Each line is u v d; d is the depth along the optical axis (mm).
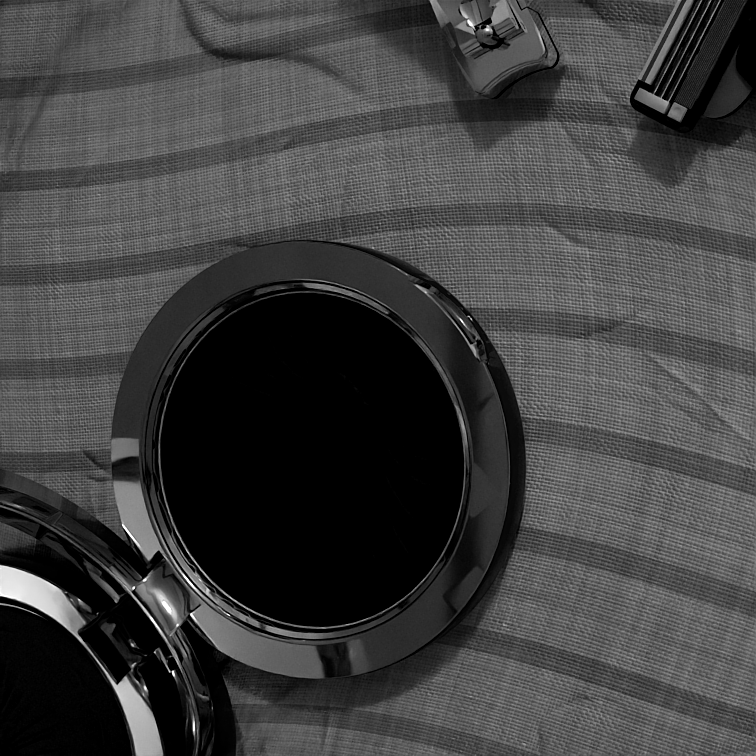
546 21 268
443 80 279
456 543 271
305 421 284
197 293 288
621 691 271
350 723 291
